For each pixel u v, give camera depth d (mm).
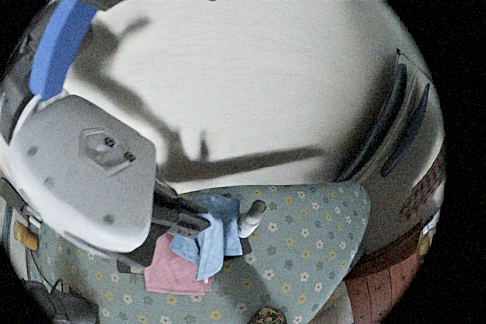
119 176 70
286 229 253
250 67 241
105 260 181
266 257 216
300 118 378
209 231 139
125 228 54
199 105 277
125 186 70
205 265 140
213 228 141
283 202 297
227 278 210
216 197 273
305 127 415
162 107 256
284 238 240
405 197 340
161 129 291
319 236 232
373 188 718
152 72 202
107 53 146
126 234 53
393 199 476
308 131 435
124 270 176
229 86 263
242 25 176
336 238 221
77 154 51
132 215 62
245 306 152
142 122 264
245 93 282
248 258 217
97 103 198
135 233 57
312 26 175
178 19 148
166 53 186
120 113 233
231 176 492
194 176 437
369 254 586
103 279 150
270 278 187
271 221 267
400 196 400
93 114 76
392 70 252
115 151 79
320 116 395
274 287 173
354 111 431
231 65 231
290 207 287
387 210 526
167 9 129
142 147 106
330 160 705
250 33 189
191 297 164
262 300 158
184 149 349
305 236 237
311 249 216
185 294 166
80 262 155
